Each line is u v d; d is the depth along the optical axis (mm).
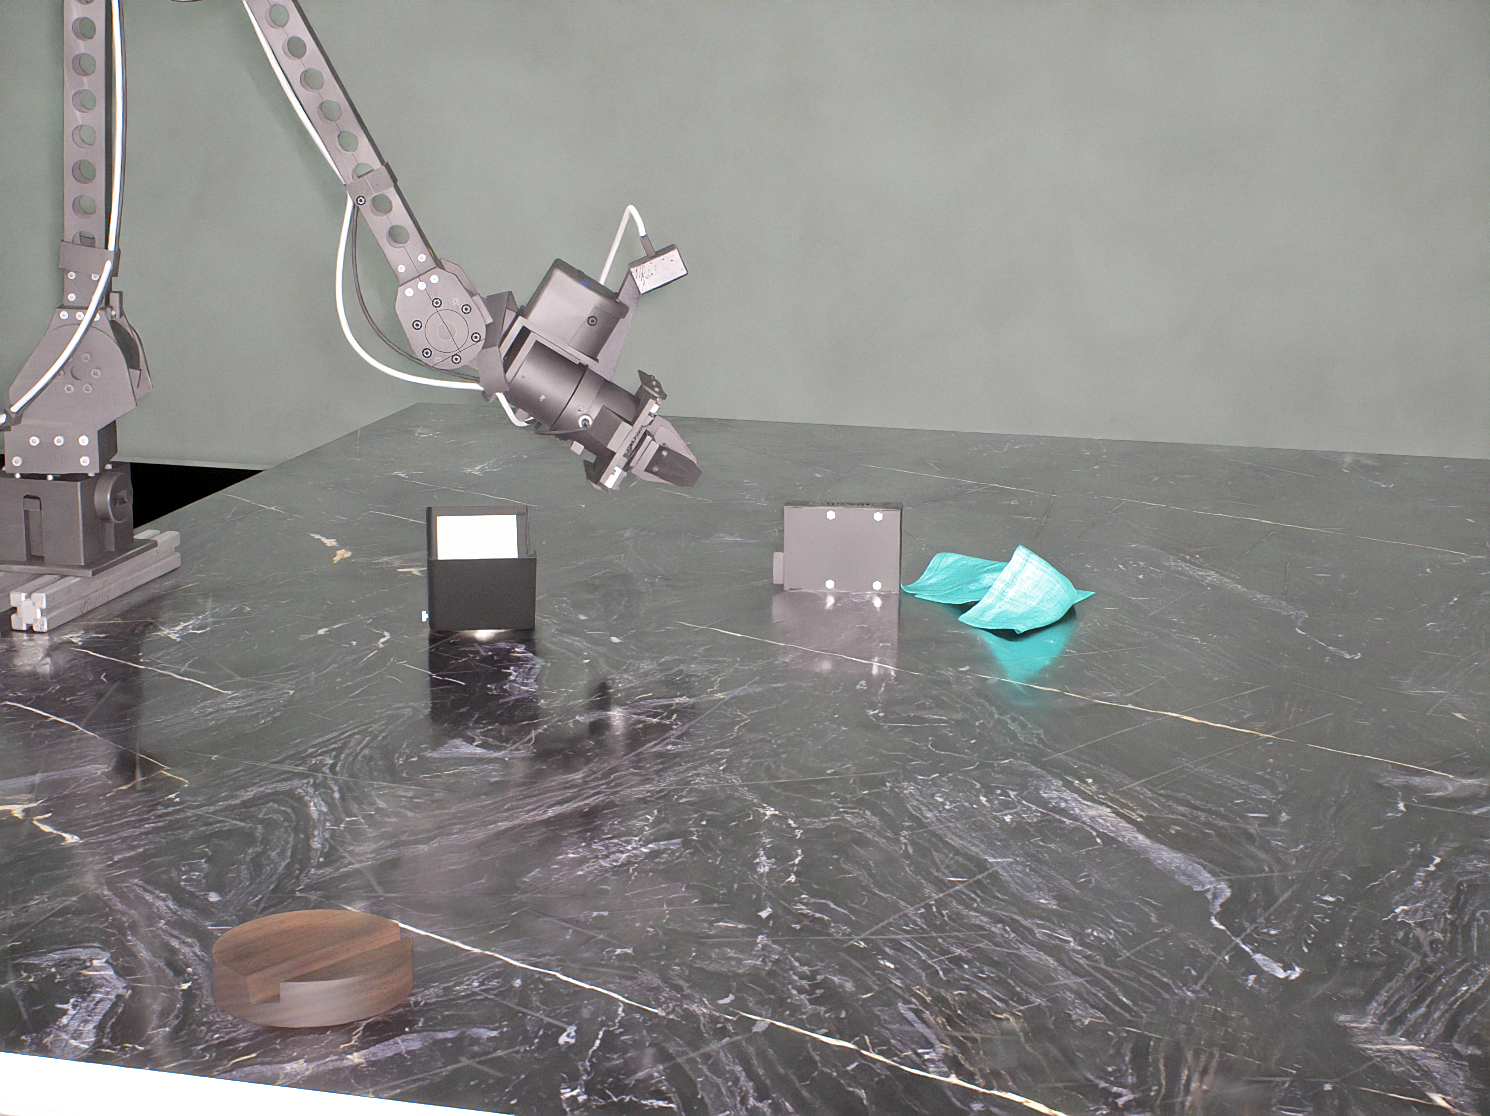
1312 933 1460
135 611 2123
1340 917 1484
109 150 2099
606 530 2409
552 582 2221
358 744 1785
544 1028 1331
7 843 1593
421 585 2209
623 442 2113
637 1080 1273
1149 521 2455
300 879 1535
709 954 1427
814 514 2180
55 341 2089
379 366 2137
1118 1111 1242
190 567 2266
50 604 2061
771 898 1509
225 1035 1322
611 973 1401
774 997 1371
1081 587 2212
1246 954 1430
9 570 2120
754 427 2897
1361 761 1759
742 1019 1343
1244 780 1719
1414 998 1373
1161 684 1933
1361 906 1501
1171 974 1403
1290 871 1555
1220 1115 1238
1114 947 1439
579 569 2265
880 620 2106
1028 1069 1287
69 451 2109
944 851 1586
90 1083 1291
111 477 2131
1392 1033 1330
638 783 1708
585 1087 1265
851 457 2739
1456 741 1802
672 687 1920
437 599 2022
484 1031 1328
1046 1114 1238
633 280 2131
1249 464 2713
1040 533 2405
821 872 1550
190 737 1799
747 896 1512
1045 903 1503
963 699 1894
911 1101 1251
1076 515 2478
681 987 1383
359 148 2091
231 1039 1317
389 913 1484
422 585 2209
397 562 2287
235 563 2281
